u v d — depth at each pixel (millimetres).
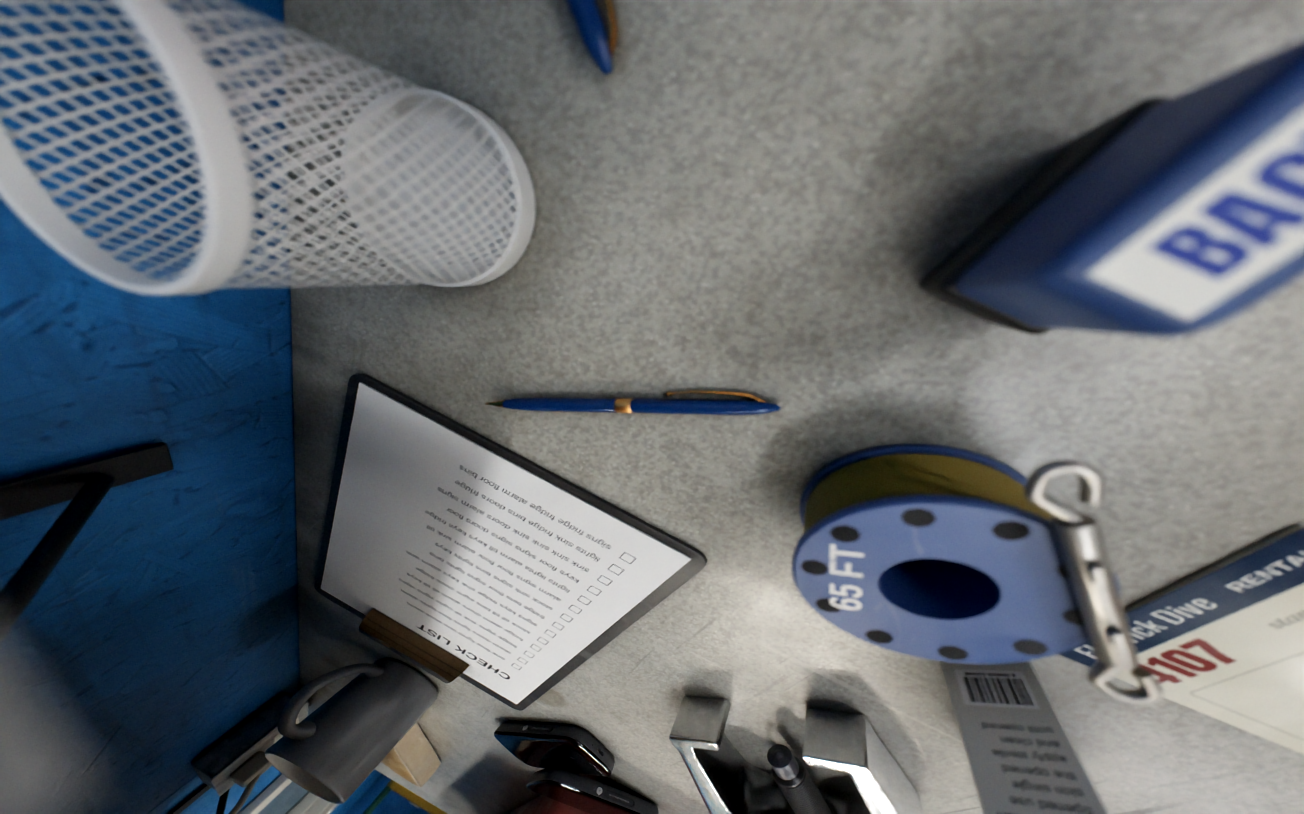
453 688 393
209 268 91
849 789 267
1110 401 130
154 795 432
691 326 161
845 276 137
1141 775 191
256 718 491
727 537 203
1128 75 99
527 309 180
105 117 139
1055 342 127
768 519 191
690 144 134
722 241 144
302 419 271
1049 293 71
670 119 132
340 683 492
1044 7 99
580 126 141
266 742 492
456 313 193
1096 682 118
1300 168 52
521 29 134
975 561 119
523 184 149
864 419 156
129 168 150
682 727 254
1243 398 120
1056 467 96
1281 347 112
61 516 177
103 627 260
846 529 127
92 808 363
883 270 133
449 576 294
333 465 284
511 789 473
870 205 126
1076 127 106
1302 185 52
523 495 230
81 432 188
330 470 288
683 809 357
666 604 241
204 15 77
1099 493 95
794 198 131
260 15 91
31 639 228
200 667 361
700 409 167
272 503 309
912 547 123
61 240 104
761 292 147
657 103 131
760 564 205
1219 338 115
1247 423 122
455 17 138
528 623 289
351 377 232
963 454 146
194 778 479
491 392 209
